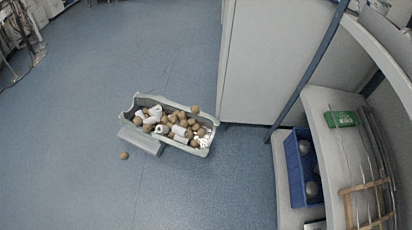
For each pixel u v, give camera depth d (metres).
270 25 0.476
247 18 0.466
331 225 0.304
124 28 1.799
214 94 1.194
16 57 1.579
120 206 0.700
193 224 0.693
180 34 1.695
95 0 2.908
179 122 0.926
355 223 0.287
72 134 0.907
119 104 1.089
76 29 1.904
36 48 1.668
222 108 0.854
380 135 0.445
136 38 1.635
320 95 0.566
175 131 0.833
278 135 0.863
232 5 0.436
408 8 0.252
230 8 0.444
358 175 0.375
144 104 1.005
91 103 1.077
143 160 0.870
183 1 2.428
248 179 0.848
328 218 0.326
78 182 0.729
